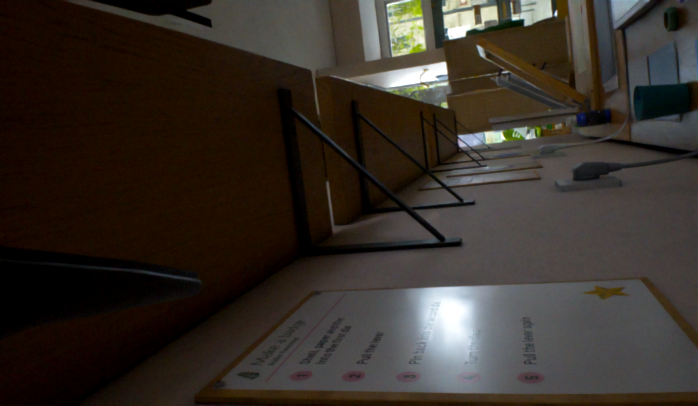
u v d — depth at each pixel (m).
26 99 0.245
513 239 0.502
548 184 0.882
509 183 0.968
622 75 1.485
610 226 0.505
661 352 0.224
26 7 0.248
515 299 0.318
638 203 0.605
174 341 0.334
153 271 0.065
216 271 0.389
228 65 0.435
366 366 0.250
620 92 1.533
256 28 5.632
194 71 0.385
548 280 0.362
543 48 5.408
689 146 0.985
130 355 0.297
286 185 0.526
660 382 0.200
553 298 0.312
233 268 0.413
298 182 0.543
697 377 0.199
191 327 0.358
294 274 0.471
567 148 1.771
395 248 0.517
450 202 0.776
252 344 0.300
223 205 0.406
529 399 0.203
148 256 0.319
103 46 0.297
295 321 0.328
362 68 7.190
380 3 9.243
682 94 0.955
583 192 0.744
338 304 0.352
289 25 6.552
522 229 0.543
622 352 0.230
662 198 0.616
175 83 0.361
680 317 0.259
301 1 7.045
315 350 0.278
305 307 0.354
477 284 0.373
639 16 1.236
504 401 0.204
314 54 7.358
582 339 0.250
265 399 0.233
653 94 0.967
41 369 0.239
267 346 0.292
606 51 1.629
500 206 0.712
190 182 0.367
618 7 1.315
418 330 0.287
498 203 0.741
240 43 5.247
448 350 0.257
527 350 0.246
